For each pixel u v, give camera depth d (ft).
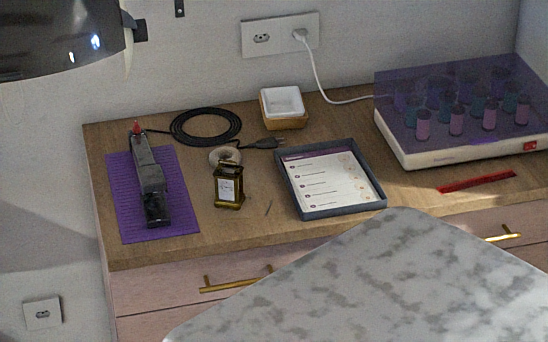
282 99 7.921
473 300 5.817
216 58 7.833
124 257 6.575
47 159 7.967
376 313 5.752
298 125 7.701
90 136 7.724
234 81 7.976
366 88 8.190
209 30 7.694
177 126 7.767
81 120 7.853
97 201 7.063
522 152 7.357
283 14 7.763
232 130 7.714
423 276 5.994
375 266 6.077
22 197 8.098
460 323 5.670
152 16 7.529
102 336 9.043
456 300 5.821
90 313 8.874
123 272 6.712
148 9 7.492
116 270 6.607
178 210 6.947
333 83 8.191
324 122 7.802
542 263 7.546
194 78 7.882
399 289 5.909
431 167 7.245
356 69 8.170
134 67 7.716
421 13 8.031
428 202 6.964
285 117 7.642
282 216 6.879
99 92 7.761
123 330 6.975
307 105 8.005
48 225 8.294
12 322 8.735
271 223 6.821
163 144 7.613
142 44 7.630
